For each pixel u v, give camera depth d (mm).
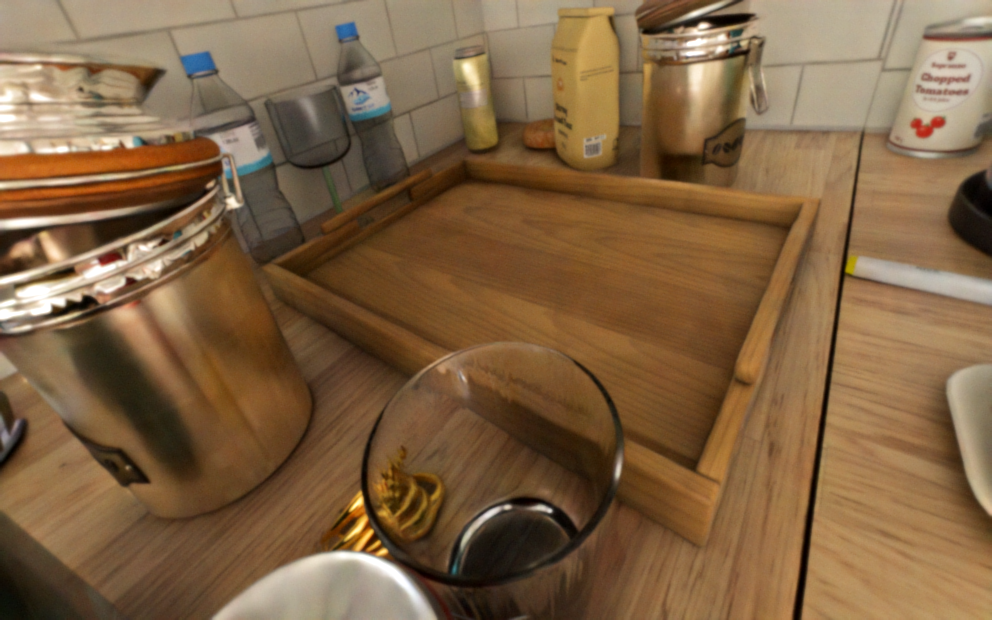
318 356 355
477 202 540
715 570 189
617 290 348
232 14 488
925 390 244
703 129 440
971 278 290
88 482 285
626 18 659
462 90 679
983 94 427
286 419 269
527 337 319
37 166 159
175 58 455
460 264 422
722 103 427
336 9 582
